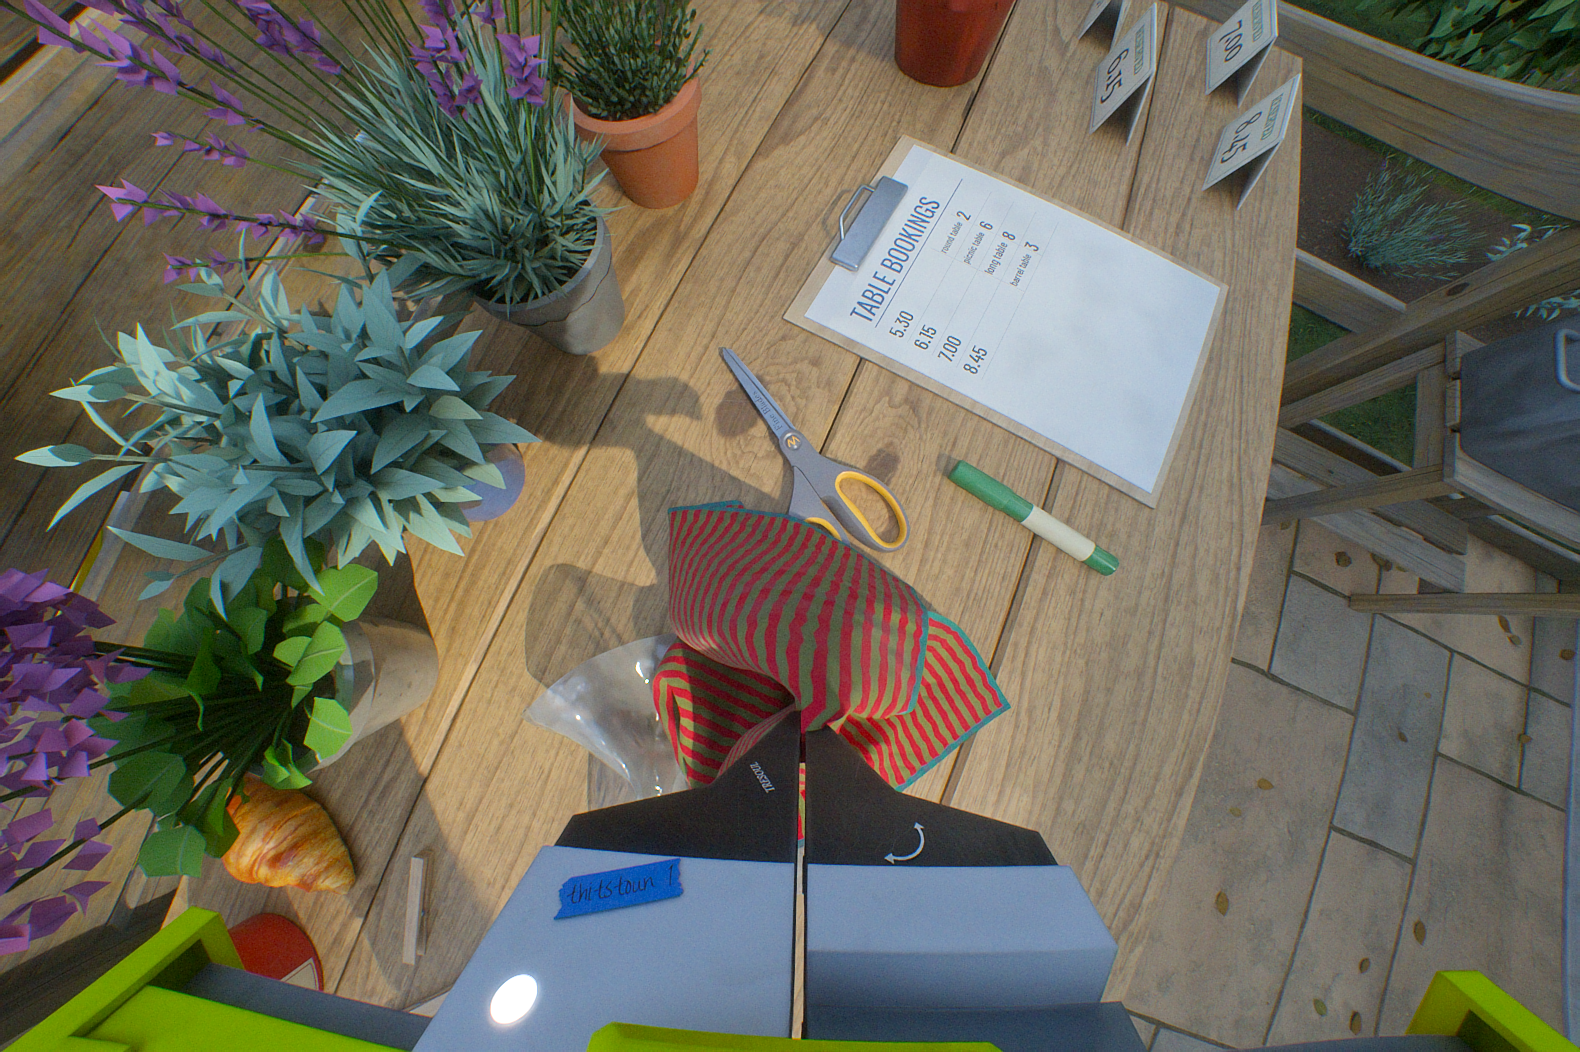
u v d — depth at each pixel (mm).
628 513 317
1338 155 1361
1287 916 896
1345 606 1024
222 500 151
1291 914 897
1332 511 737
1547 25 1016
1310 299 757
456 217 222
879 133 374
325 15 253
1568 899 858
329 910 272
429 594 312
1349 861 909
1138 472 303
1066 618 292
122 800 158
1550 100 405
